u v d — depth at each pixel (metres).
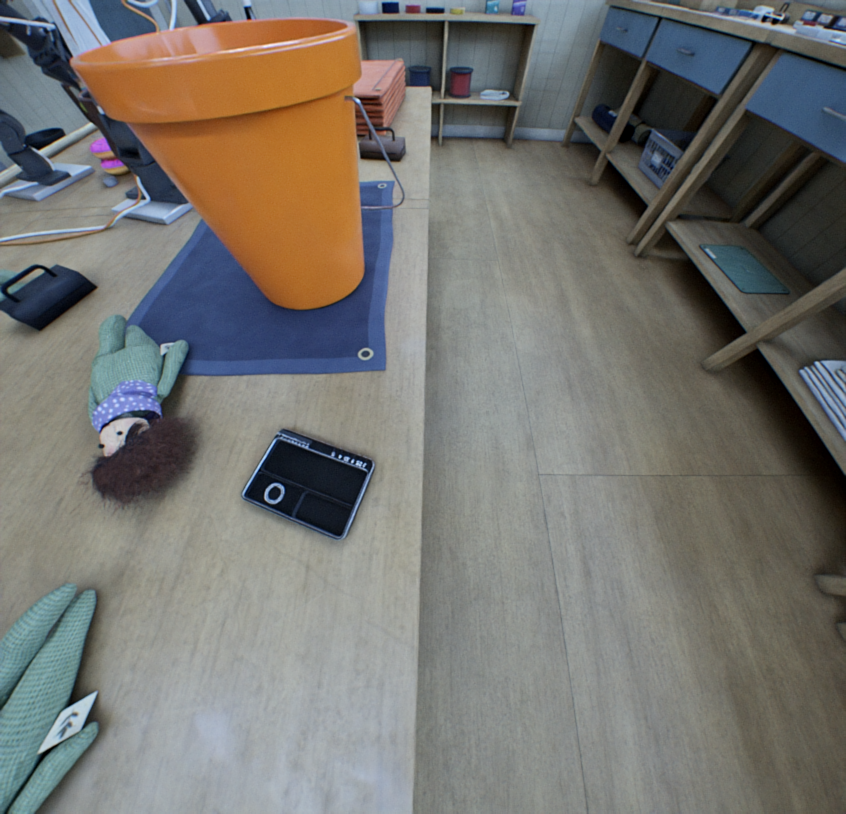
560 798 0.533
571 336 1.207
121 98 0.178
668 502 0.852
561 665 0.654
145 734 0.191
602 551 0.785
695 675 0.633
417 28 1.872
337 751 0.191
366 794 0.179
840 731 0.560
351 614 0.236
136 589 0.241
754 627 0.678
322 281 0.376
